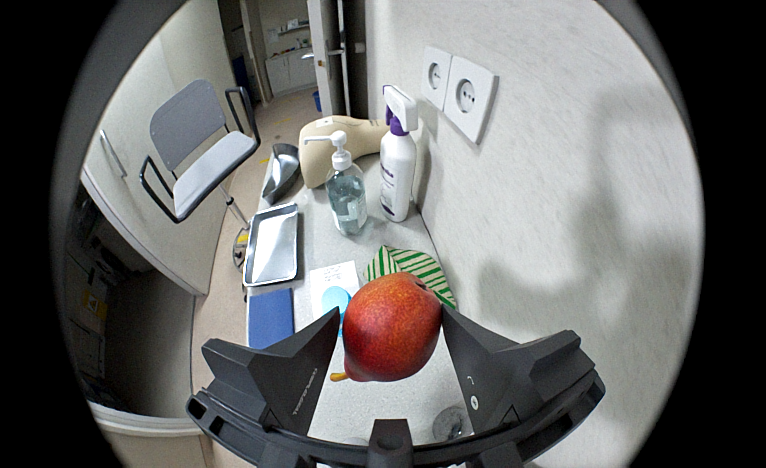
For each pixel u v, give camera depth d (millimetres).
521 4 64
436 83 243
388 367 88
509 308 184
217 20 928
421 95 304
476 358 66
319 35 436
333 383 251
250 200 1572
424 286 116
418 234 405
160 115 404
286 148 564
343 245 392
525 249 154
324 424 210
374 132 502
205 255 1109
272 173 475
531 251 146
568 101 72
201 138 657
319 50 477
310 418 66
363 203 353
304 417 62
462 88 192
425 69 246
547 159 110
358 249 387
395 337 89
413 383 250
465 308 294
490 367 55
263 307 305
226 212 1502
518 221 160
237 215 855
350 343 98
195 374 704
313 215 437
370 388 248
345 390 245
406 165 306
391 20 311
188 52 695
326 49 509
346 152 294
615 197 52
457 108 205
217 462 373
